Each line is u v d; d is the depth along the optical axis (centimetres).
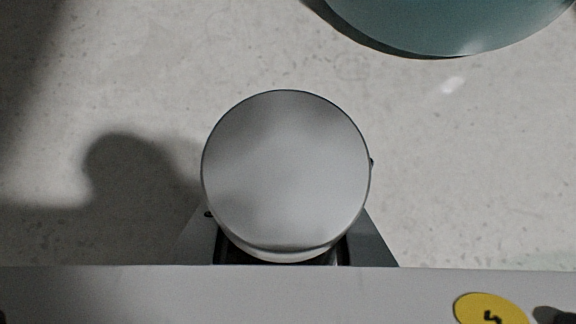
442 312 9.3
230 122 13.7
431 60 33.6
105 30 33.6
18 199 31.2
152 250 30.7
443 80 33.3
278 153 13.5
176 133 32.2
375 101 33.0
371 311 9.3
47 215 31.0
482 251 31.0
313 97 13.9
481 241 31.1
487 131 32.6
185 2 34.2
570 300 9.7
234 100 32.8
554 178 32.1
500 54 33.8
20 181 31.4
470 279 10.1
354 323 9.1
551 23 34.3
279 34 33.8
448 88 33.2
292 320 9.1
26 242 30.6
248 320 9.1
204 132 32.3
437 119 32.8
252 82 33.1
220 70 33.2
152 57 33.3
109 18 33.8
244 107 13.8
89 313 9.2
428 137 32.5
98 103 32.6
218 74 33.1
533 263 30.9
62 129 32.2
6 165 31.6
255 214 13.1
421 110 32.9
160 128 32.3
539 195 31.8
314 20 34.1
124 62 33.2
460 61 33.6
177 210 31.2
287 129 13.7
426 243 31.1
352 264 14.2
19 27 33.5
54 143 32.0
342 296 9.6
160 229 30.9
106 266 10.2
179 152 32.0
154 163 31.8
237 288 9.7
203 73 33.1
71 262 30.4
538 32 34.1
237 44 33.6
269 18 34.1
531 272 10.3
